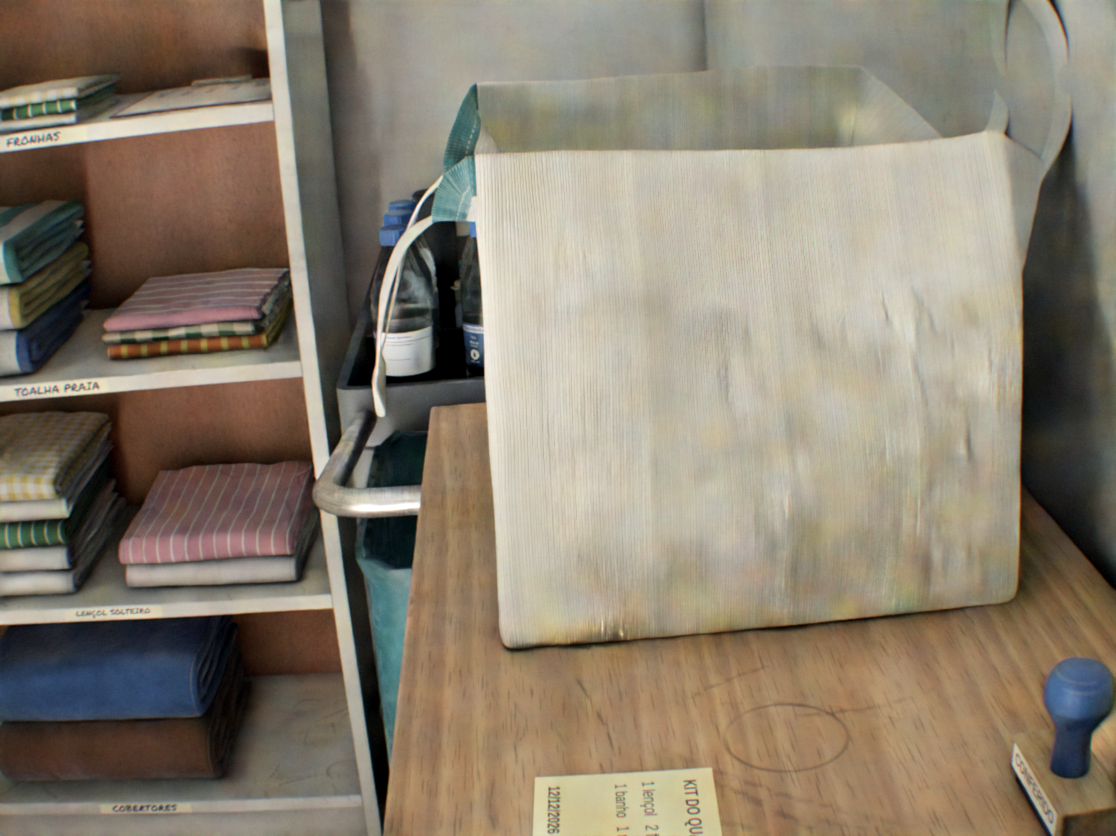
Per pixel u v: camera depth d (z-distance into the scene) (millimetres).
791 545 660
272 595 1962
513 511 660
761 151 663
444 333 1695
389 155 2168
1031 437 852
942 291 654
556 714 627
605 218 638
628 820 544
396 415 1478
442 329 1698
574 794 564
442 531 828
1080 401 765
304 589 1975
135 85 2091
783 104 944
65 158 2123
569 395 642
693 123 939
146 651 2078
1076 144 735
